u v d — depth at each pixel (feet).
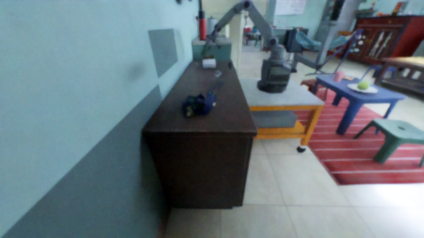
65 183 0.887
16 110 0.672
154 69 2.109
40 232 0.763
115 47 1.315
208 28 6.150
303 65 12.251
